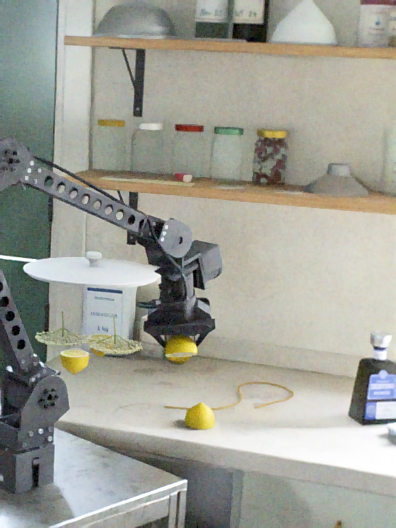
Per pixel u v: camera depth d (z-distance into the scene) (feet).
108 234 8.761
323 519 6.584
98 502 5.838
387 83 7.794
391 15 7.114
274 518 6.693
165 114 8.406
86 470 6.272
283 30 7.453
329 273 8.199
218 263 6.583
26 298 9.130
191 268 6.466
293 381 8.086
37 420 5.907
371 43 7.404
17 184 5.536
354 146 7.958
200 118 8.318
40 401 5.893
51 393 5.930
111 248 8.775
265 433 6.947
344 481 6.455
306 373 8.305
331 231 8.134
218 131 7.931
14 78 8.784
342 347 8.274
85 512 5.706
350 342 8.245
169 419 7.132
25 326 9.185
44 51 8.651
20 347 5.935
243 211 8.335
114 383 7.849
